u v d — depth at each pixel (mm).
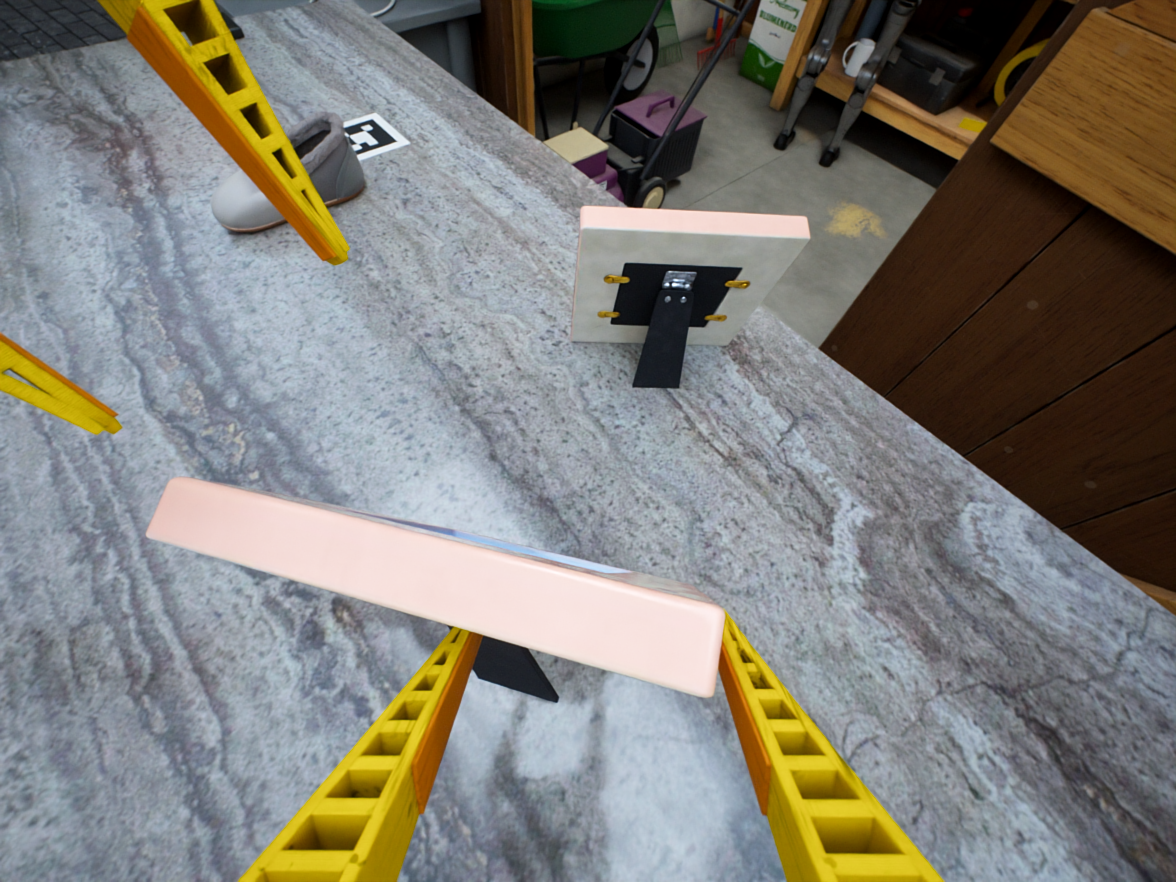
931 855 264
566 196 543
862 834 79
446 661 119
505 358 418
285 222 484
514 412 390
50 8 2473
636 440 385
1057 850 270
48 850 238
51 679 274
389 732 98
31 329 394
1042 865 266
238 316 418
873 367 740
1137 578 555
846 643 318
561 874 248
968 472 395
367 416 377
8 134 521
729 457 384
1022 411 586
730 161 2230
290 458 354
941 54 1991
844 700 300
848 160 2317
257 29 686
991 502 382
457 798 261
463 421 382
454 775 266
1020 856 267
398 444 367
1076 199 468
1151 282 448
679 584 189
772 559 344
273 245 466
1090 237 471
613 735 281
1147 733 304
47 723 263
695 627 95
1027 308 539
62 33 2357
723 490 369
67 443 347
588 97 2431
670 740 282
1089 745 298
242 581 308
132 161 514
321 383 390
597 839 256
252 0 927
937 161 2378
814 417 411
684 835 260
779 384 427
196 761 260
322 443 362
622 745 279
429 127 592
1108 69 405
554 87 2455
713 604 98
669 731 284
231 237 467
